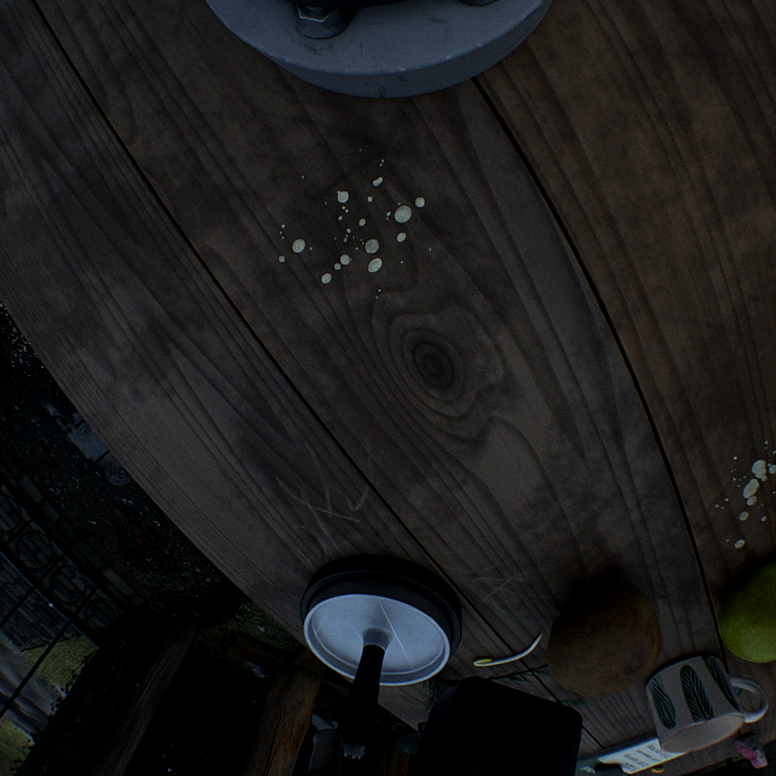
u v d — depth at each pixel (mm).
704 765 458
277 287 233
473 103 184
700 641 321
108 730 1264
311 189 209
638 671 236
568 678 254
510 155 192
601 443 249
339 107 191
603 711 381
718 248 194
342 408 259
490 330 229
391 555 304
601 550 283
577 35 164
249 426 272
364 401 255
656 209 192
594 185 192
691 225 192
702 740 297
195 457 290
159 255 232
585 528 276
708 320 210
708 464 246
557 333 225
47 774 916
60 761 982
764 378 218
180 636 1529
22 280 249
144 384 270
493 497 273
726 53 153
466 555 296
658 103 171
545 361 232
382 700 401
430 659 308
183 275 236
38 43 181
